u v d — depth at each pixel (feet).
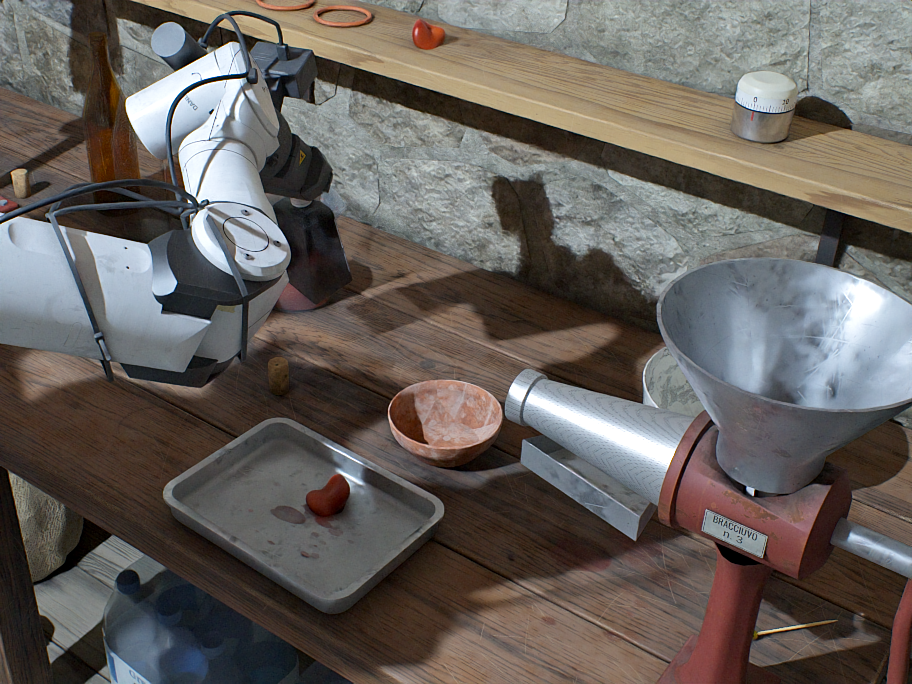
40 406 4.478
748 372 2.979
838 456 4.401
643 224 4.916
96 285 2.651
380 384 4.684
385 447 4.348
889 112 4.111
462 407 4.468
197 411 4.490
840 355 2.920
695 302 2.915
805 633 3.649
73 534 6.945
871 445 4.466
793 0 4.133
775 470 2.780
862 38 4.057
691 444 2.941
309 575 3.760
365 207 5.821
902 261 4.313
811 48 4.181
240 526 3.940
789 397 2.973
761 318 2.984
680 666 3.443
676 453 2.944
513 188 5.241
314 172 4.084
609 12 4.566
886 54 4.032
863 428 2.545
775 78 4.005
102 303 2.660
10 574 5.515
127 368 2.863
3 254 2.552
